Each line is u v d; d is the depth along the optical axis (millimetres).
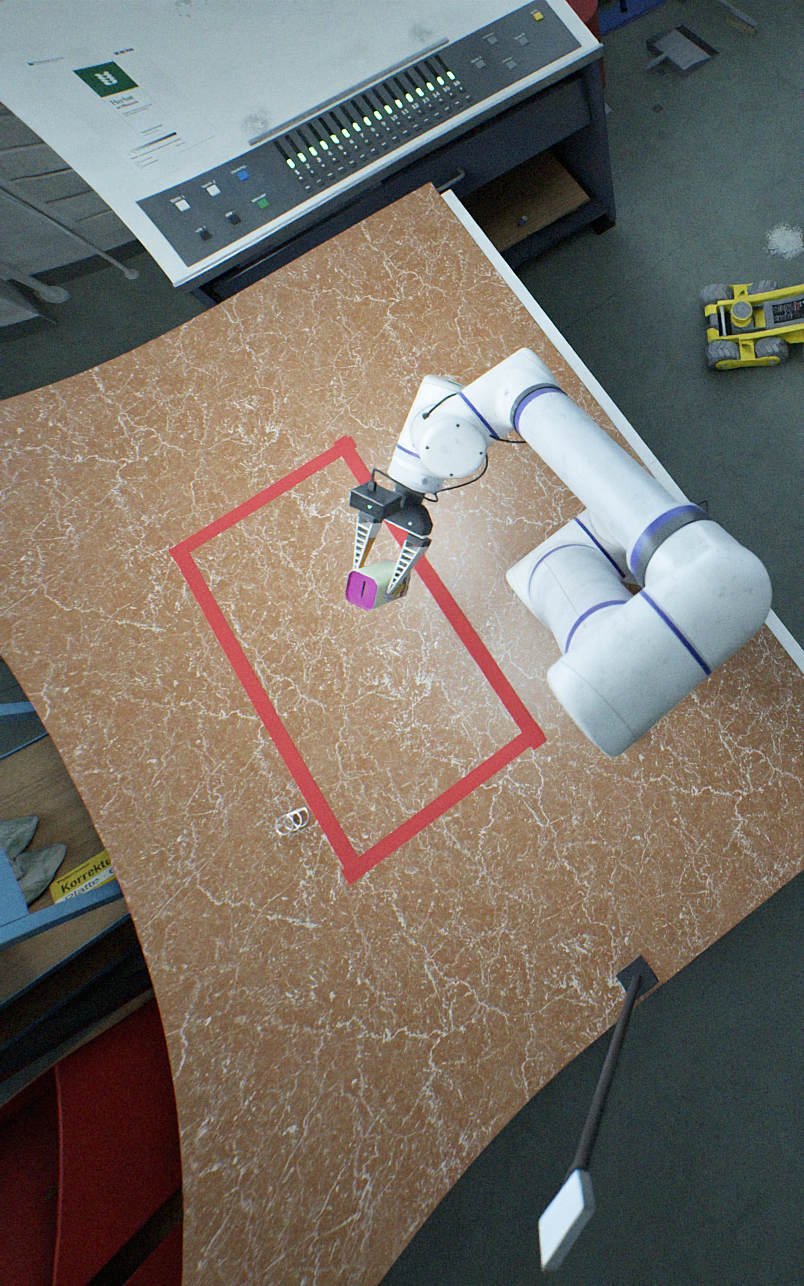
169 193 1866
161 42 1935
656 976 1441
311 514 1700
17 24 1897
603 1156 2086
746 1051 2164
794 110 3222
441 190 2215
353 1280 1329
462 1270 2041
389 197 2158
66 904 1550
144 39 1931
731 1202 2071
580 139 2659
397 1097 1375
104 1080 1815
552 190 2861
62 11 1916
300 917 1452
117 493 1700
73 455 1725
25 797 1859
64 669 1583
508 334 1855
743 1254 2050
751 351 2765
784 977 2228
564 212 2834
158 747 1539
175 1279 1819
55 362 2761
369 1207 1344
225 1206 1353
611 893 1485
